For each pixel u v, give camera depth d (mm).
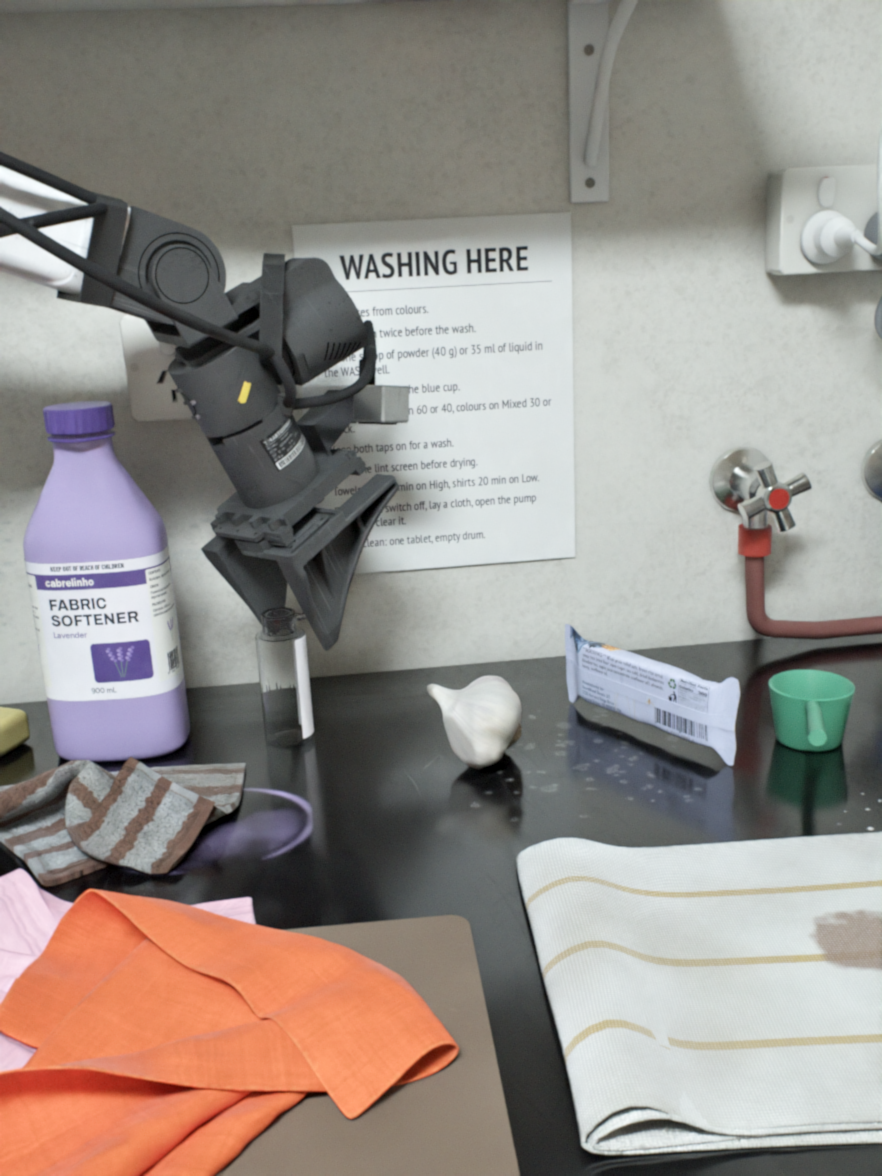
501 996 544
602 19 835
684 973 544
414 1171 441
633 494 946
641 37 846
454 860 664
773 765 761
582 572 960
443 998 540
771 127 875
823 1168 437
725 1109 457
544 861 629
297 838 697
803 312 919
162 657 797
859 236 813
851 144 886
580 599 967
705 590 978
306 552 735
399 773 775
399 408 788
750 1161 442
